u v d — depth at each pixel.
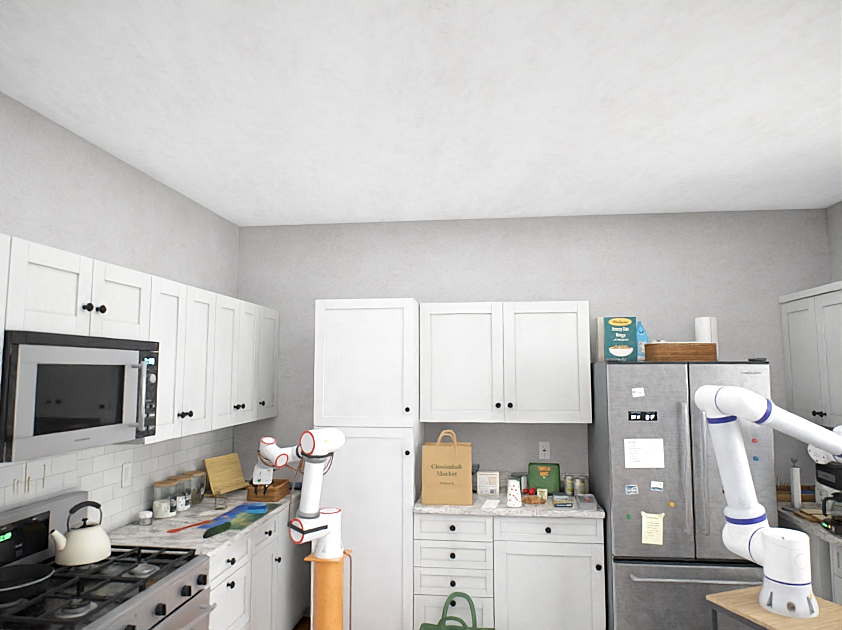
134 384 2.324
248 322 3.589
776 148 2.710
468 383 3.571
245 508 3.193
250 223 4.113
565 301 3.540
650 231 3.843
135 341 2.338
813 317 3.311
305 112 2.337
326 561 2.706
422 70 2.009
